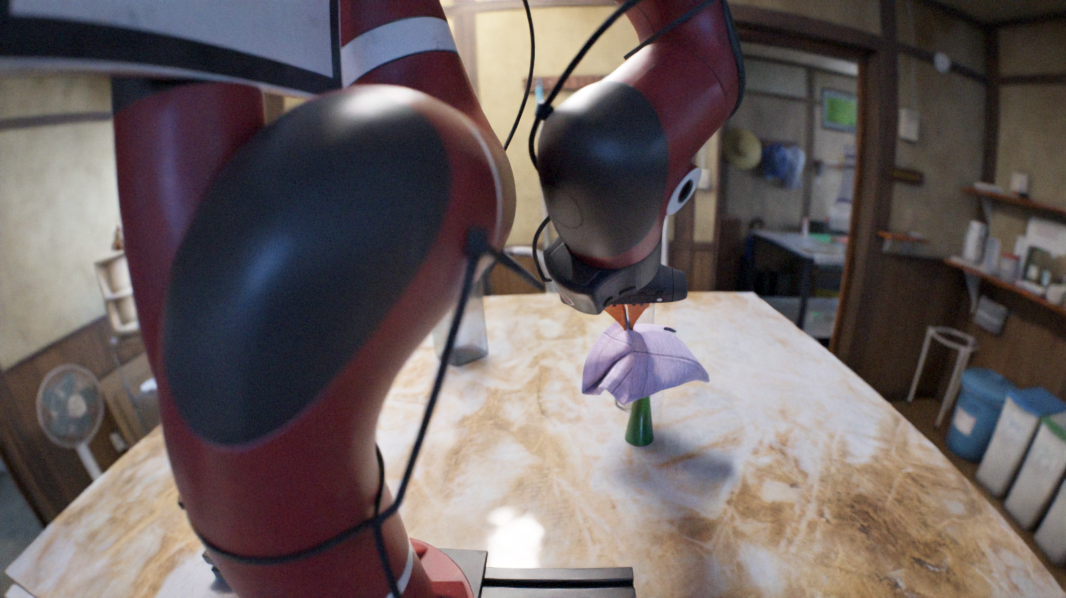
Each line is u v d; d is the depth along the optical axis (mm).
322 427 155
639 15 252
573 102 235
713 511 486
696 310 1161
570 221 278
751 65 3187
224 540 161
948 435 1807
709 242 1964
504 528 485
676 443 618
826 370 797
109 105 1444
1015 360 1554
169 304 123
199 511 153
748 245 3696
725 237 3606
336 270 129
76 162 1325
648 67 240
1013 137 1314
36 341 1220
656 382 506
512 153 1836
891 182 1735
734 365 841
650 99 234
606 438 641
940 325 2057
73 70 67
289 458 150
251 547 165
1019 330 1515
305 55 200
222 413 127
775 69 3175
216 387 123
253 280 115
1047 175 1152
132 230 133
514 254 1822
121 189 126
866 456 539
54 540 379
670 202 284
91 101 1309
